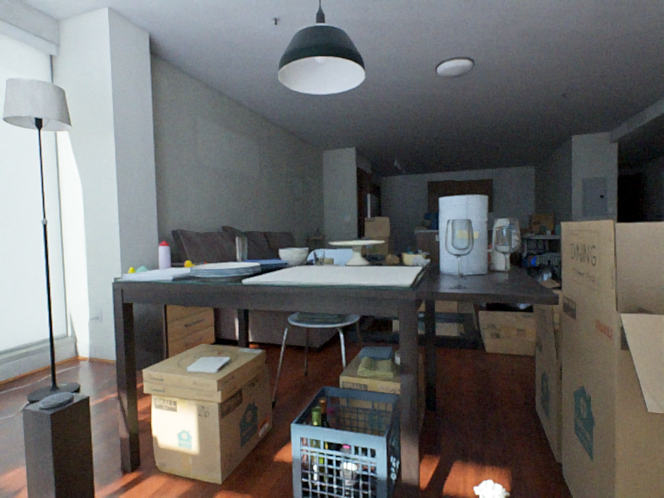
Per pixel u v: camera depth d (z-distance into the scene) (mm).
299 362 2662
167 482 1405
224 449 1407
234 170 4549
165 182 3474
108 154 2702
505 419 1802
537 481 1359
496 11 2816
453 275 1392
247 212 4820
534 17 2910
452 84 4225
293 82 1731
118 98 2714
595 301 1049
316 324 1950
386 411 1498
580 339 1175
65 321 2890
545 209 8884
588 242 1079
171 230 3540
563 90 4501
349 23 2929
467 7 2756
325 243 7582
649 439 910
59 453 395
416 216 11160
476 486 1341
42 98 2063
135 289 1411
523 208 10204
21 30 2574
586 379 1126
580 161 6735
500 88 4384
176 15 2764
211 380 1351
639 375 831
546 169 8742
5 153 2524
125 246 2758
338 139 6629
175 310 2595
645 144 6771
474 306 4404
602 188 6632
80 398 421
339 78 1764
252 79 3949
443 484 1356
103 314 2797
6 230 2522
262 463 1506
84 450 421
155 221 3034
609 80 4224
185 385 1395
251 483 1388
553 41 3297
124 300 1432
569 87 4408
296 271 1511
